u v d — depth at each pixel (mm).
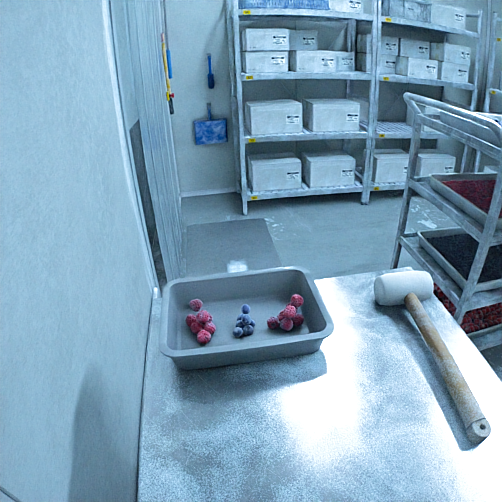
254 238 2485
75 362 599
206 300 587
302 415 404
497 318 1286
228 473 342
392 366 458
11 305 411
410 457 338
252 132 2513
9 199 430
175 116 2827
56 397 493
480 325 1257
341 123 2566
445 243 1342
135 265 1232
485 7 2511
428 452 339
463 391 376
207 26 2468
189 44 2526
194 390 443
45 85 545
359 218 2700
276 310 570
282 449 366
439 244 1340
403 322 531
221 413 412
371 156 2684
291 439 377
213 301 588
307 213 2800
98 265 820
